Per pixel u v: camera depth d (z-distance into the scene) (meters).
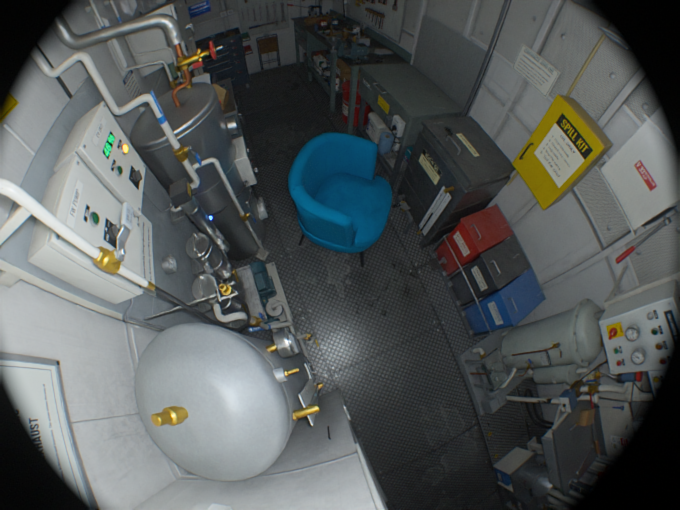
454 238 1.682
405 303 1.885
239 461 0.339
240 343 0.477
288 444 0.665
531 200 1.295
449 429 1.447
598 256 0.826
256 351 0.491
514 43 0.848
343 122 2.700
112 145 0.392
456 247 1.691
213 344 0.452
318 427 0.797
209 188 1.057
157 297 0.634
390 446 1.417
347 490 0.291
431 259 2.035
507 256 1.429
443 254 1.891
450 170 1.367
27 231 0.177
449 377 1.635
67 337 0.297
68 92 0.323
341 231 1.474
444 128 1.396
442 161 1.402
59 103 0.313
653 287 0.334
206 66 2.430
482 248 1.450
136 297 0.518
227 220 1.321
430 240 1.893
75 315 0.352
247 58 2.992
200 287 0.781
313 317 1.837
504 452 1.268
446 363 1.683
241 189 1.282
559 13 0.451
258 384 0.428
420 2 1.256
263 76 3.212
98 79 0.348
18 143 0.192
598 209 0.791
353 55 1.811
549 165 0.851
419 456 1.361
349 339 1.773
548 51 0.667
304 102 2.869
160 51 0.856
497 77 1.168
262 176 2.358
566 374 0.895
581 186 0.877
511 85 1.096
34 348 0.187
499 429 1.387
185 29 0.925
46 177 0.229
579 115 0.567
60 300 0.311
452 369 1.660
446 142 1.339
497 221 1.537
